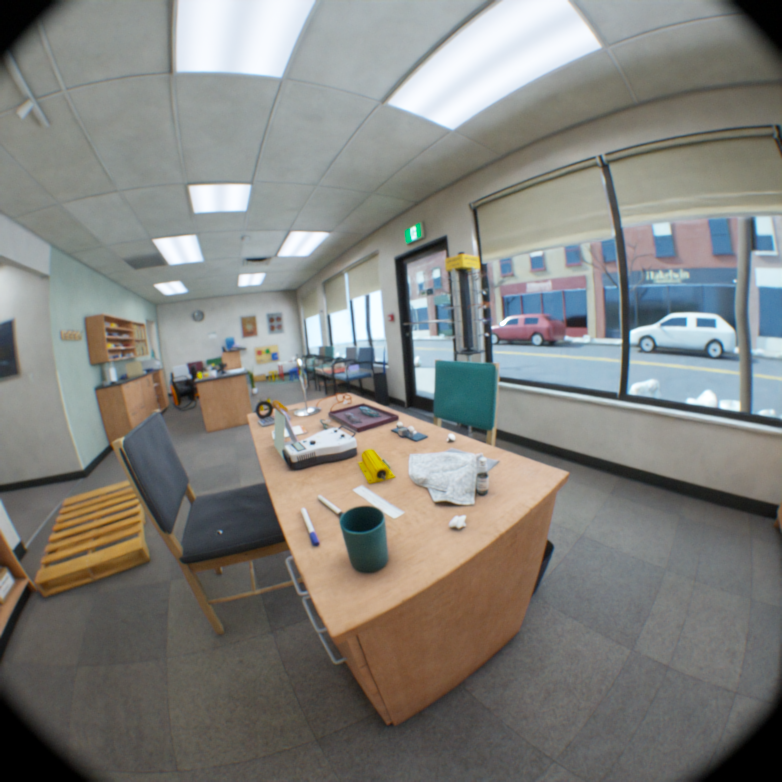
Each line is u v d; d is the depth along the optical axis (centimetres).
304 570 39.7
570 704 39.1
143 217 183.0
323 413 133.1
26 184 56.5
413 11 55.4
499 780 21.2
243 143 136.9
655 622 53.4
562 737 29.0
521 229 196.6
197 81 71.0
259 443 98.6
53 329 155.8
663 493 123.3
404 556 42.6
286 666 64.7
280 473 75.1
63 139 52.3
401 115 135.7
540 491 55.4
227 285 574.2
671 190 94.6
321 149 166.0
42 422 150.1
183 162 133.1
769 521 55.9
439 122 142.5
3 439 113.7
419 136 160.7
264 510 96.4
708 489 98.9
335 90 106.1
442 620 42.5
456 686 56.7
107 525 121.9
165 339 606.6
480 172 208.4
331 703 51.9
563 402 192.8
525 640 69.1
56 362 160.6
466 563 40.1
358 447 91.0
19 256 90.4
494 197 205.5
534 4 41.4
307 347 800.7
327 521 53.5
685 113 61.7
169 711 32.6
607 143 113.8
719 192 69.2
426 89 109.9
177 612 78.0
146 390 359.8
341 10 52.6
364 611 31.6
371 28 64.9
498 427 253.7
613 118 101.8
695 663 28.1
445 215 258.0
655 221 110.2
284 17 50.2
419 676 43.2
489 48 74.2
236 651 67.1
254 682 55.5
